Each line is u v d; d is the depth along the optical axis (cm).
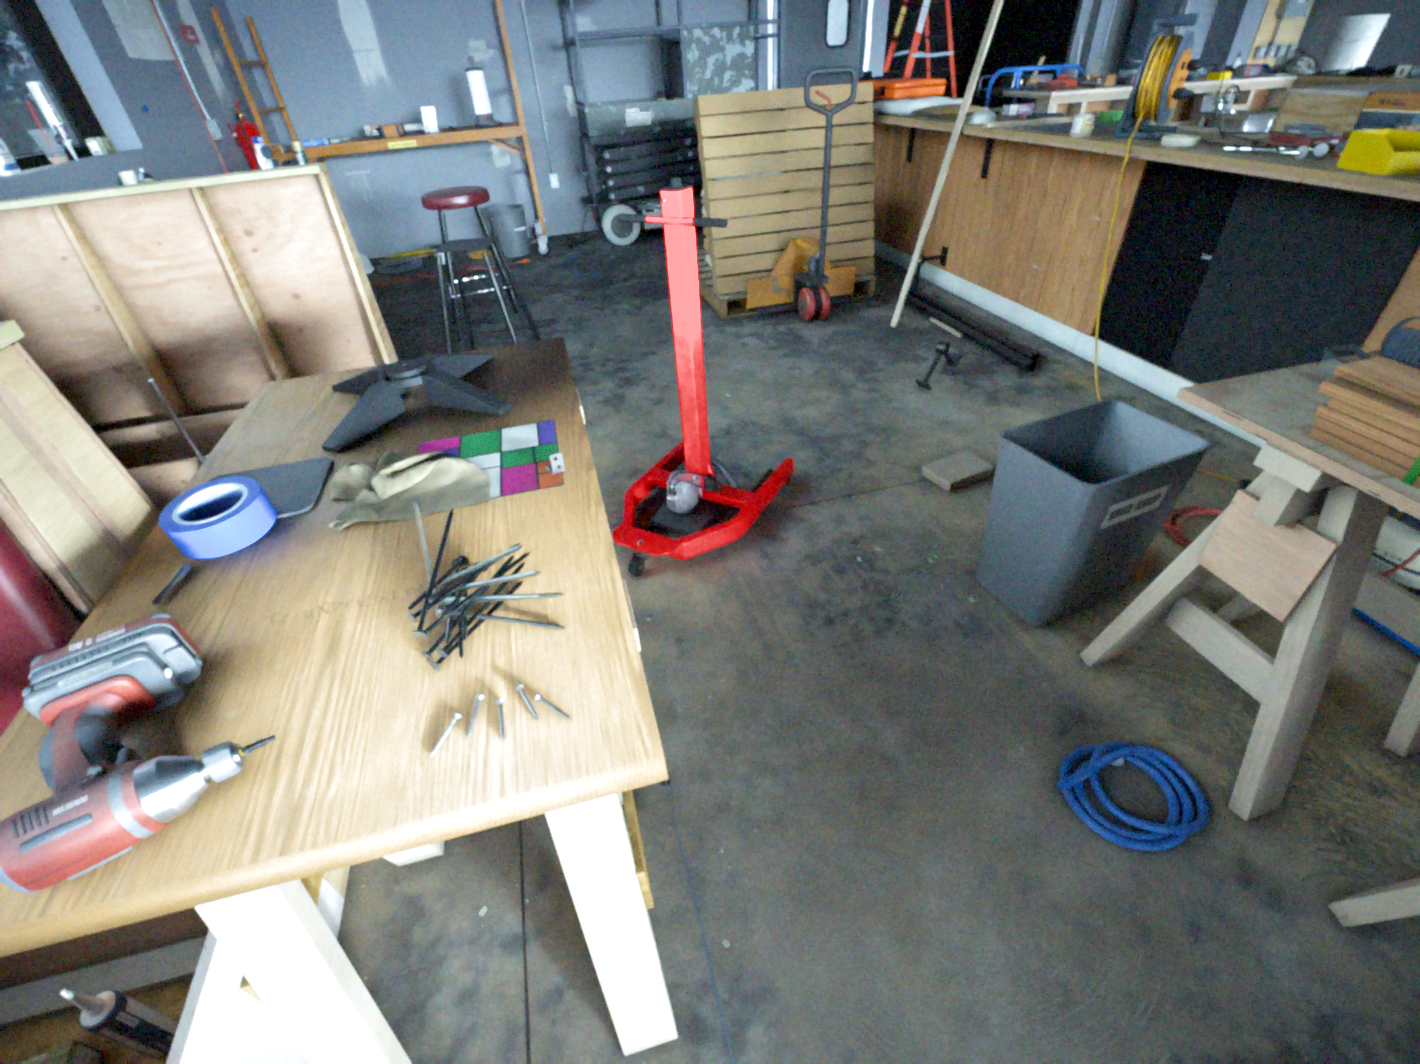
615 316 389.5
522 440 97.7
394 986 108.3
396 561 75.3
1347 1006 97.5
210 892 47.4
